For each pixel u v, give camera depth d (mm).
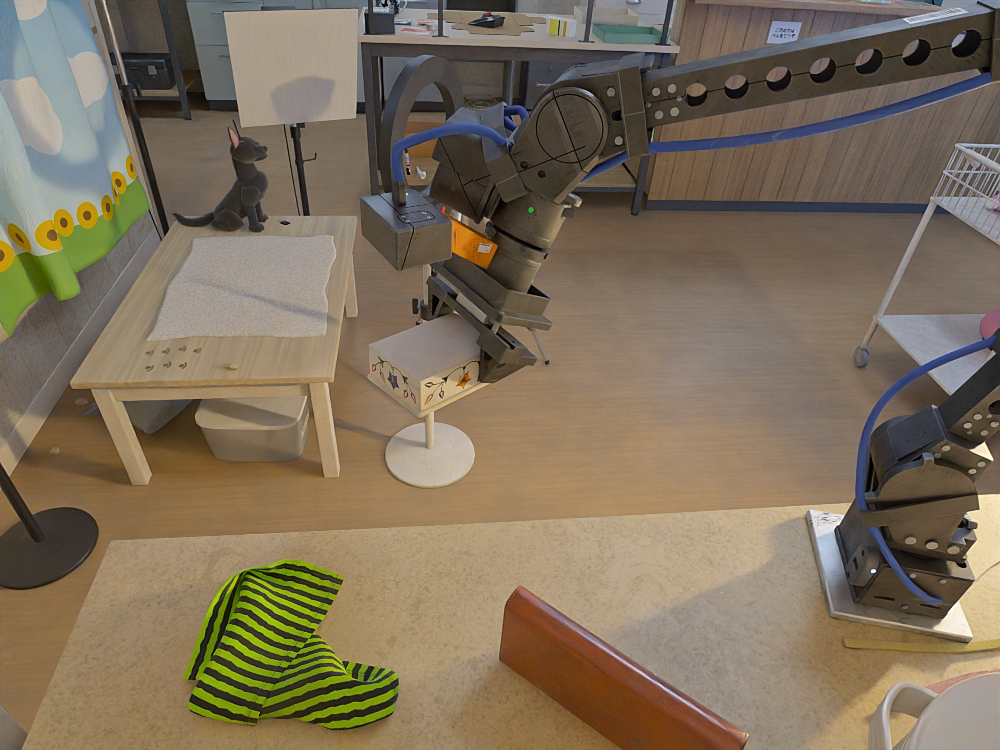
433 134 458
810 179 3312
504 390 2124
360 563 667
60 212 1617
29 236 1419
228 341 1623
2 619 1404
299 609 616
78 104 1631
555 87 452
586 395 2125
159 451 1828
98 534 1593
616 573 673
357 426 1953
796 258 2995
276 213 3081
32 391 1846
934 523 578
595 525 722
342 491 1749
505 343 514
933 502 559
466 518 1699
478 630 615
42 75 1527
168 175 3380
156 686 556
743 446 1971
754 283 2784
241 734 529
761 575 680
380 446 1891
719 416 2076
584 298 2609
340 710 530
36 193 1401
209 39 3969
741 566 688
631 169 3521
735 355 2350
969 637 622
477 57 2738
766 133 429
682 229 3175
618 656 496
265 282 1848
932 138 3238
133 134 3845
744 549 706
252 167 2001
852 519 683
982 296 2808
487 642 606
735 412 2096
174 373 1513
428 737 536
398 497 1743
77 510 1633
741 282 2784
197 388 1560
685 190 3279
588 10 2645
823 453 1965
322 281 1866
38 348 1881
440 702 559
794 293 2734
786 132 424
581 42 2716
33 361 1854
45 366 1914
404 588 646
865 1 2767
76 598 1455
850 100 3073
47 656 1346
